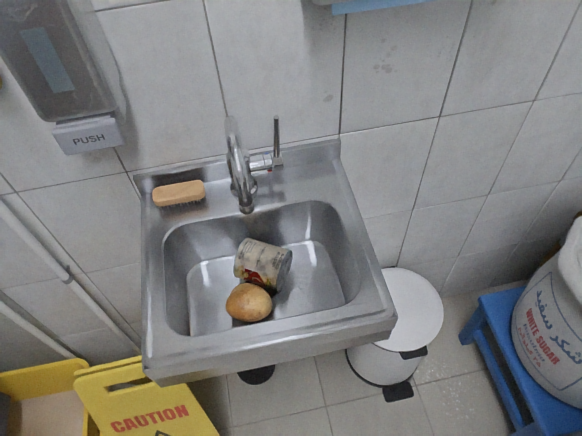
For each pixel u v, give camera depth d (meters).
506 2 0.695
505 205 1.192
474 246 1.347
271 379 1.483
